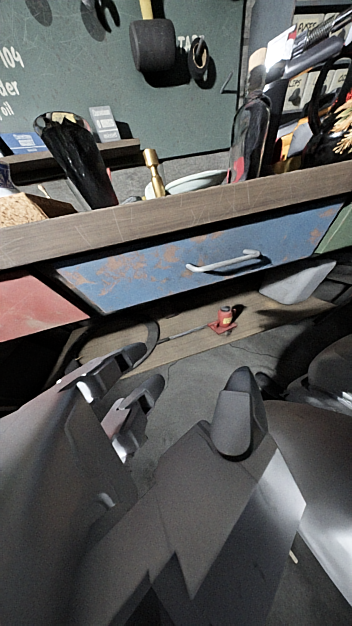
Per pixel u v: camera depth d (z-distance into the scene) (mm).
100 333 826
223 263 190
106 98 361
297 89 358
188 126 435
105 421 97
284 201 169
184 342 651
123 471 61
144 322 821
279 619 265
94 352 702
